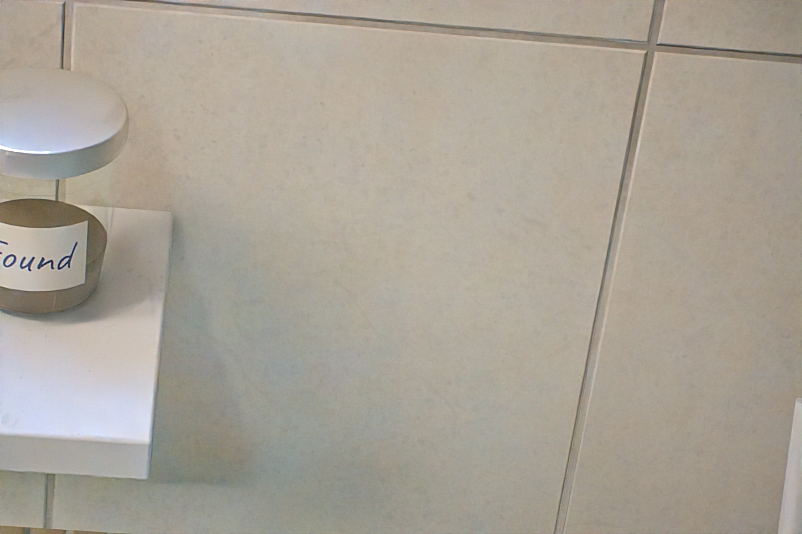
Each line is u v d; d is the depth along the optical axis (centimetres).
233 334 108.6
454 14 99.9
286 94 101.7
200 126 102.5
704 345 109.8
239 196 104.5
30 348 94.6
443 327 108.8
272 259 106.4
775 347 110.0
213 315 108.0
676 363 110.3
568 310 108.5
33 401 91.7
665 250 106.8
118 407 92.0
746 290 108.2
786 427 112.6
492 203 105.1
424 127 102.9
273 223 105.3
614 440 112.7
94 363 94.3
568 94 102.2
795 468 103.2
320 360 109.6
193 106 101.9
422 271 107.0
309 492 113.8
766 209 105.8
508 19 100.1
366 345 109.2
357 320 108.4
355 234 105.8
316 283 107.2
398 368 110.0
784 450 113.4
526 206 105.3
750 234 106.5
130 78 101.1
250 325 108.3
